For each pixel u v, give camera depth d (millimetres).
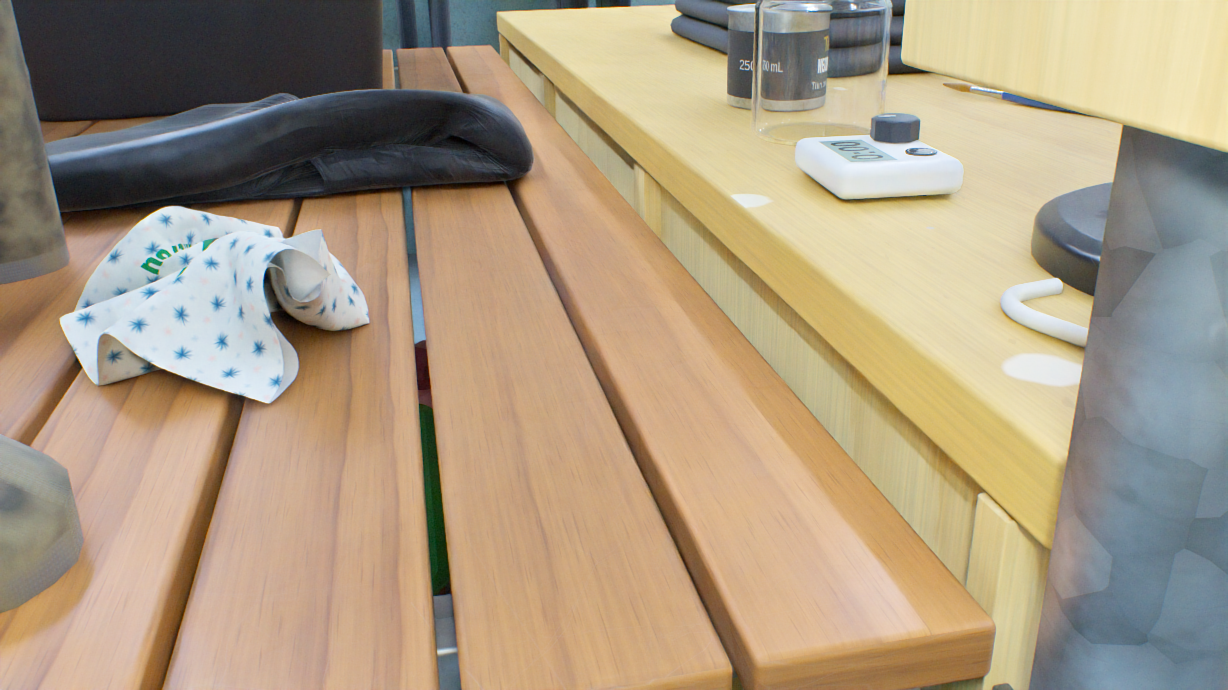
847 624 289
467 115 747
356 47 1098
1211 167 185
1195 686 224
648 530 335
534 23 1434
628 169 827
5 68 553
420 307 2995
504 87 1228
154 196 703
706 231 624
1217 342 194
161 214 479
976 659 292
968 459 319
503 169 762
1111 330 209
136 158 694
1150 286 199
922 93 819
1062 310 372
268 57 1081
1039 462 282
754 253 502
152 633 293
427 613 298
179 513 351
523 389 438
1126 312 205
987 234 461
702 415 412
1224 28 149
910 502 389
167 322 434
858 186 506
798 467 372
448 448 390
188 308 441
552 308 528
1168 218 192
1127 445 210
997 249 440
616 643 284
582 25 1393
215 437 405
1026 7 194
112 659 282
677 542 355
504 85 1242
